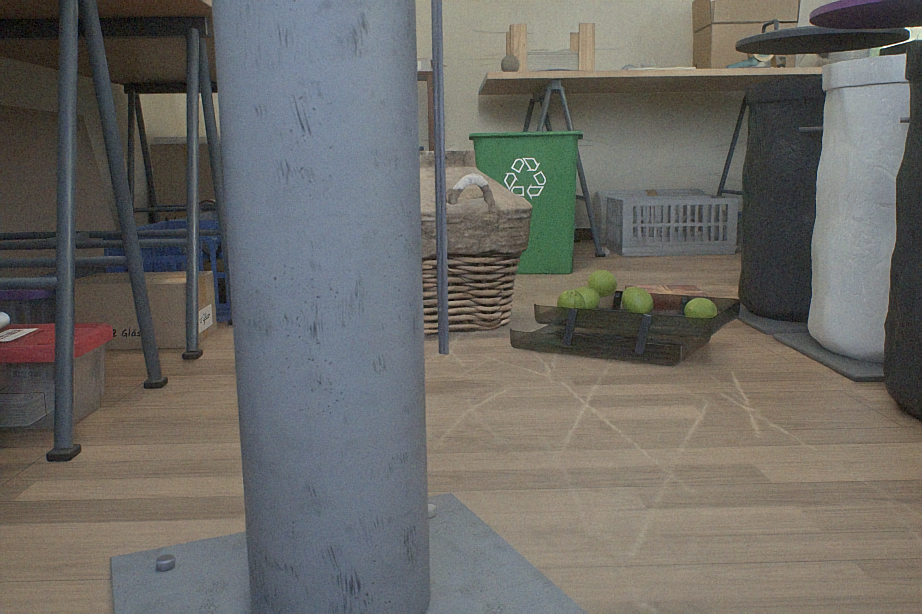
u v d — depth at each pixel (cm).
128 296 184.0
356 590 66.8
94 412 138.8
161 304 184.4
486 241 191.4
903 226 126.4
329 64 59.6
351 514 65.6
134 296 146.7
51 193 264.1
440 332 77.1
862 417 129.4
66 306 117.5
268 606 68.6
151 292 183.9
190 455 117.3
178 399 145.7
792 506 96.9
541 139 288.2
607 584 79.8
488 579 78.6
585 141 418.4
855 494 100.0
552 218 293.5
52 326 141.2
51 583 81.7
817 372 156.8
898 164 148.9
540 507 97.7
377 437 65.6
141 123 330.9
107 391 151.7
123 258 144.5
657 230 381.6
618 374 157.7
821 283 164.5
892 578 80.0
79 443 123.2
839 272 159.1
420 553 71.1
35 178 256.0
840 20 163.6
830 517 93.7
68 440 116.6
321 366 63.2
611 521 93.6
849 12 154.6
